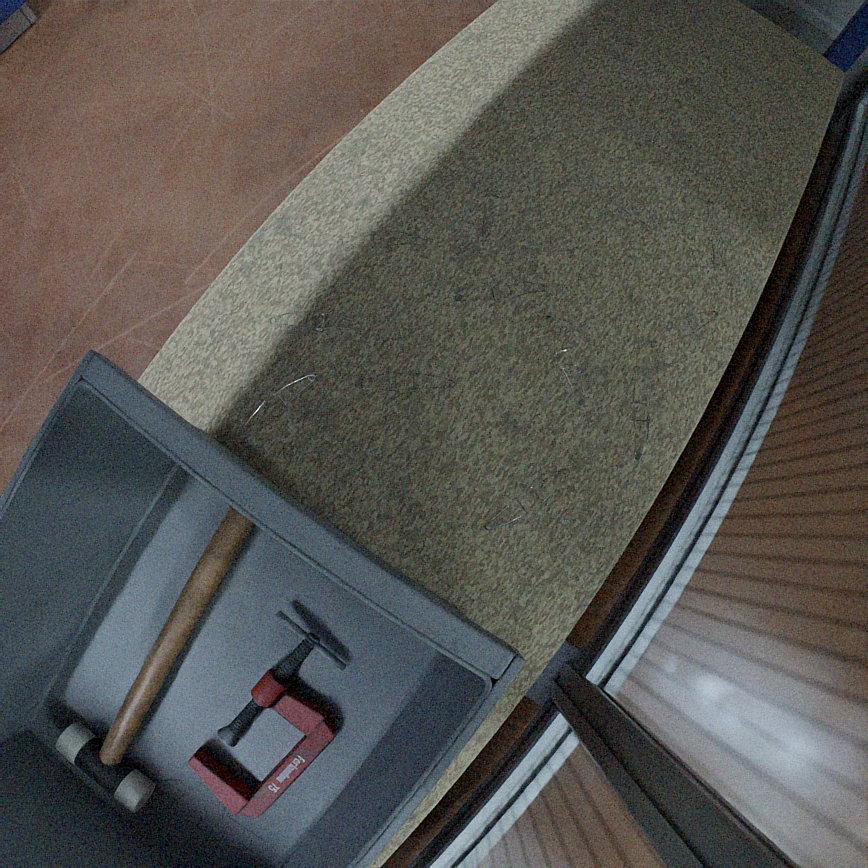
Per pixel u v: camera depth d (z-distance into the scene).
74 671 0.387
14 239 0.660
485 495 0.412
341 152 0.469
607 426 0.419
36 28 0.763
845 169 0.570
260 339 0.437
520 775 0.458
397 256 0.448
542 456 0.416
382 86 0.682
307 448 0.421
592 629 0.552
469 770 0.528
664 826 0.232
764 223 0.450
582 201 0.455
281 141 0.668
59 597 0.343
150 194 0.661
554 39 0.495
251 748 0.376
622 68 0.486
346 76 0.688
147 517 0.410
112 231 0.653
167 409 0.259
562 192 0.457
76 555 0.341
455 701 0.261
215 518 0.409
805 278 0.540
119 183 0.668
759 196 0.456
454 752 0.223
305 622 0.394
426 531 0.408
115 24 0.743
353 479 0.416
